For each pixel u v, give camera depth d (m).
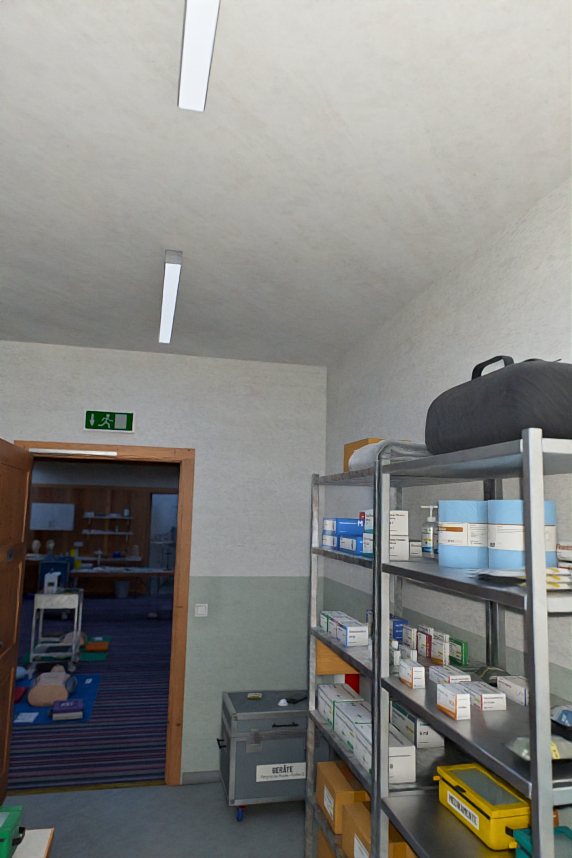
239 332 3.695
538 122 1.668
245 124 1.709
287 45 1.416
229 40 1.406
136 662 7.014
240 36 1.393
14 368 4.006
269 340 3.850
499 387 1.534
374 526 2.093
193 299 3.137
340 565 3.944
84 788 3.825
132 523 12.782
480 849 1.635
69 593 6.692
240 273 2.779
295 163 1.894
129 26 1.372
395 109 1.630
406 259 2.582
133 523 12.787
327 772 2.591
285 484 4.320
